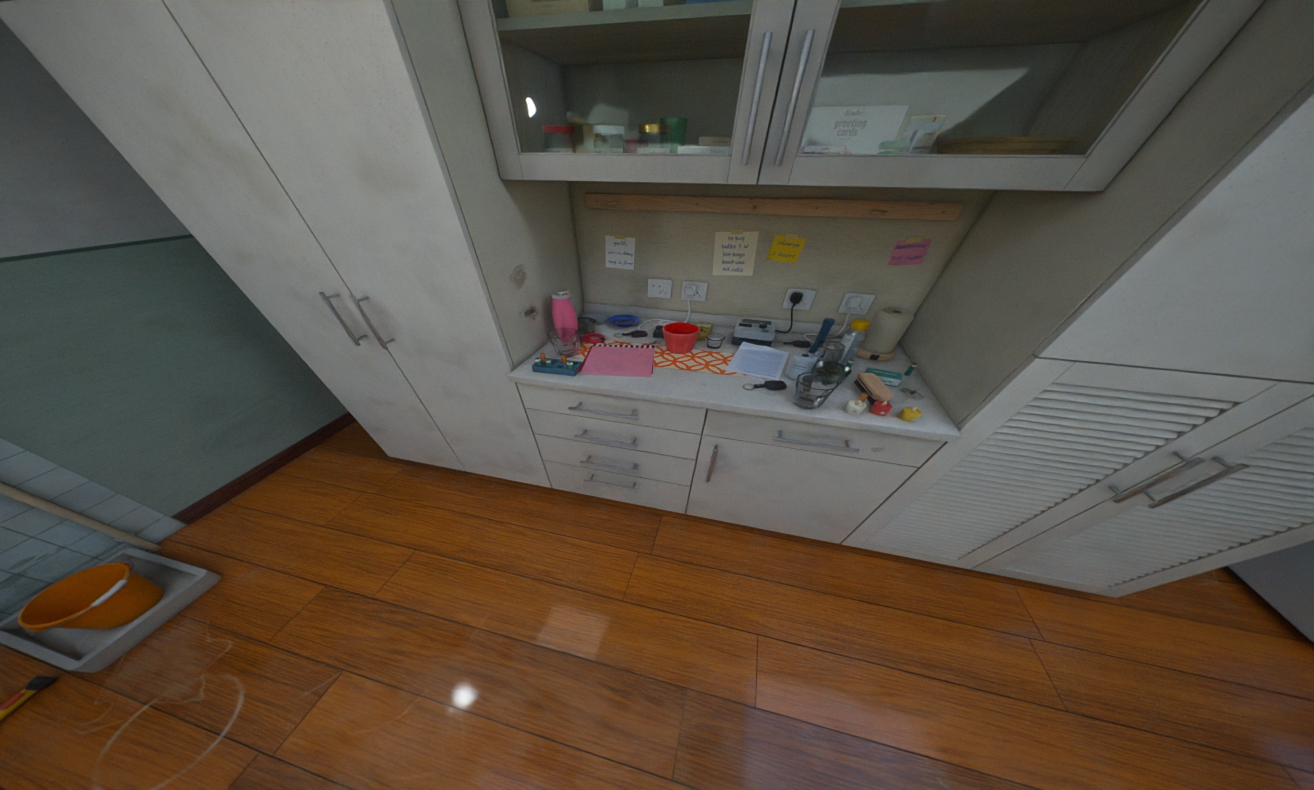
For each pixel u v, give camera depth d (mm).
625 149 937
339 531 1433
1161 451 750
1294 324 546
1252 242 492
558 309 1103
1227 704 992
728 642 1112
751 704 986
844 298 1171
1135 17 582
